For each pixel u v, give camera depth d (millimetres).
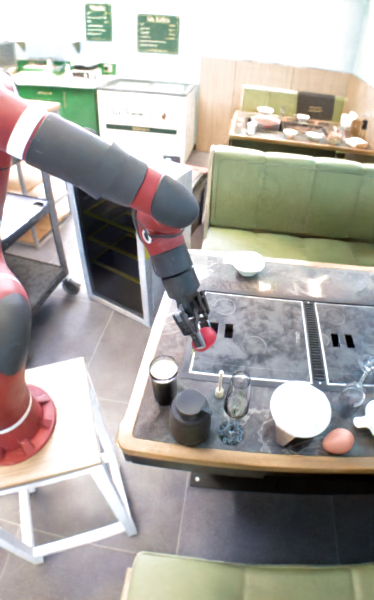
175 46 3767
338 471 709
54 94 3447
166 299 1139
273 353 992
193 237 2726
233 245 1969
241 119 3164
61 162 497
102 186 528
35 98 3482
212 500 1158
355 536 1058
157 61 3878
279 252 1957
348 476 1247
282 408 760
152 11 3609
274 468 705
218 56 3810
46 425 679
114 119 3561
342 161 1996
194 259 1343
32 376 795
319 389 890
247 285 1243
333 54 3748
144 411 789
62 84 3374
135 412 783
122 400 1494
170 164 1861
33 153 479
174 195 593
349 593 651
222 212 2092
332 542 1040
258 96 3877
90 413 739
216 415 803
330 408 767
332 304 1196
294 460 716
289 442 755
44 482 604
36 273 1897
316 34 3655
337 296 1232
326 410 761
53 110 2274
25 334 573
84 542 878
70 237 2544
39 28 3712
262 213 2084
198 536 1036
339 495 1200
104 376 1591
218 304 1148
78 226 1756
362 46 3513
